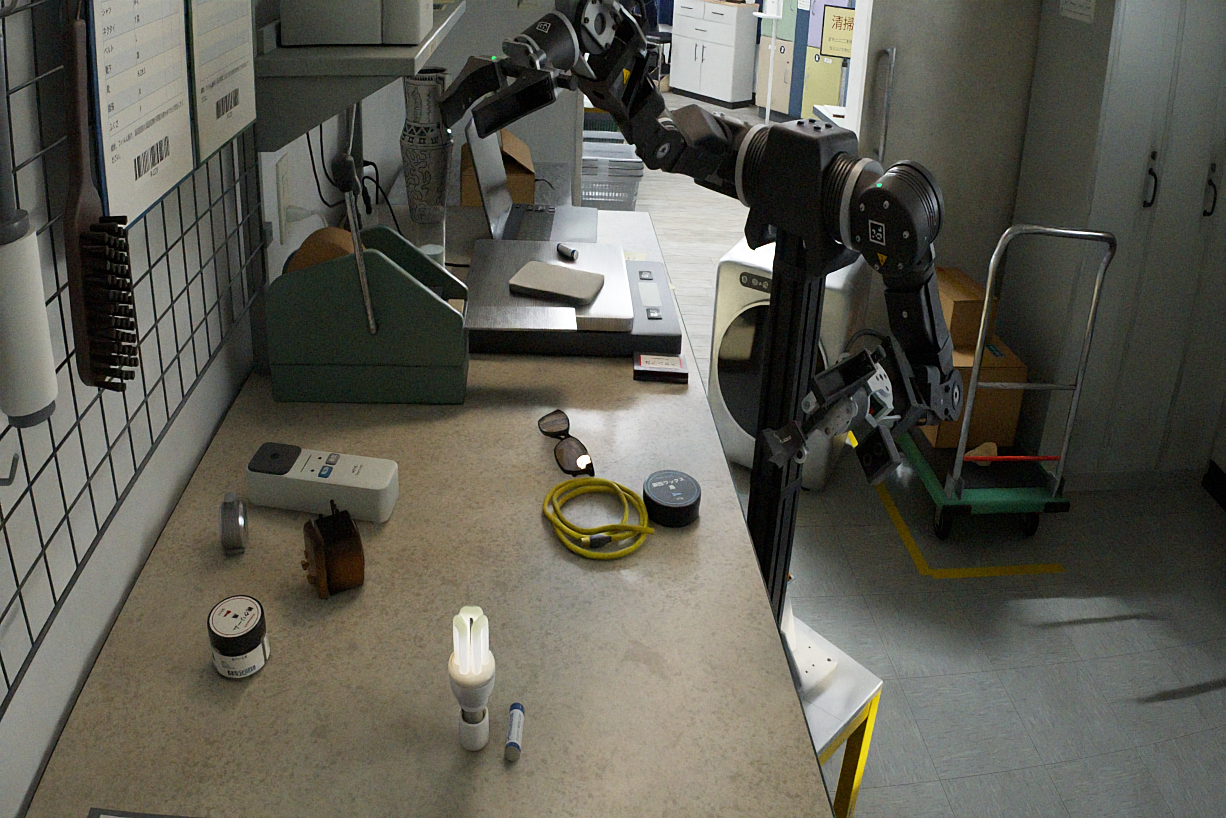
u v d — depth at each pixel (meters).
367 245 1.319
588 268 1.626
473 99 0.930
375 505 1.047
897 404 1.087
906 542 2.748
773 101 8.005
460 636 0.740
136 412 0.835
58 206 0.755
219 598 0.918
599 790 0.758
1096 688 2.198
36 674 0.705
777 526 1.373
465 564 1.008
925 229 1.086
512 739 0.779
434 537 1.046
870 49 2.956
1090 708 2.136
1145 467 3.029
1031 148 3.006
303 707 0.805
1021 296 3.093
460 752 0.781
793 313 1.275
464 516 1.085
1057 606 2.495
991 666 2.279
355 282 1.233
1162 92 2.546
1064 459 2.624
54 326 0.756
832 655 1.559
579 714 0.832
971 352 2.885
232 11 1.041
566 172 2.865
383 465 1.083
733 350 2.908
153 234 0.992
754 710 0.848
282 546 1.005
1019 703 2.160
